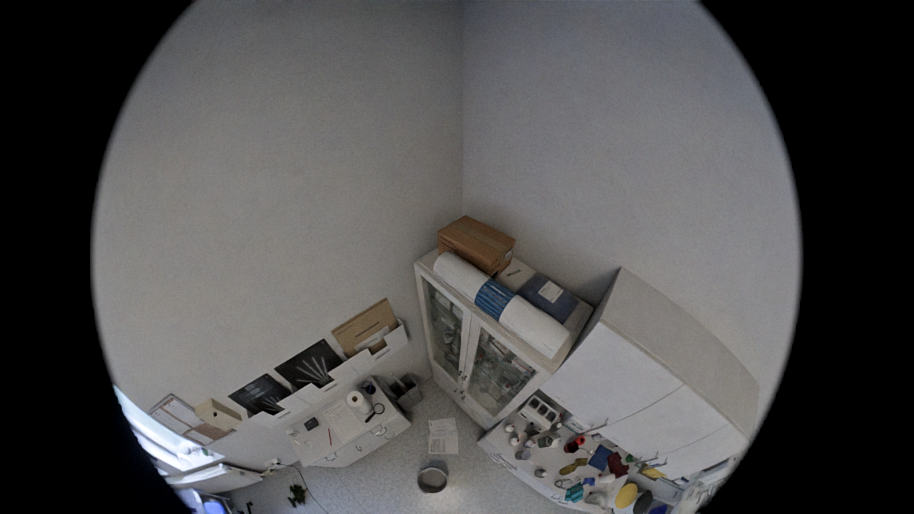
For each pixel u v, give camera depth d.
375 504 1.165
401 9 0.479
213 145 0.350
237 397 0.695
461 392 1.527
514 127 0.811
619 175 0.580
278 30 0.285
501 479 1.410
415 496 1.288
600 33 0.340
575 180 0.726
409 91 0.732
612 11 0.243
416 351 1.800
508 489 1.310
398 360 1.671
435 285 1.032
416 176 0.982
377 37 0.516
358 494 1.227
